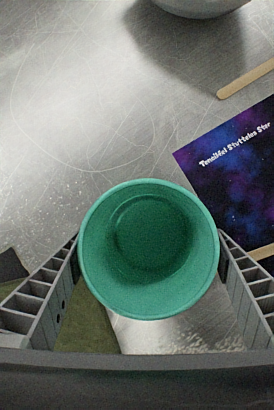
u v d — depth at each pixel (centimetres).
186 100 24.0
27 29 24.6
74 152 24.1
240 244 23.5
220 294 23.4
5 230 24.0
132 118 24.1
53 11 24.6
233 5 19.0
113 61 24.3
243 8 24.2
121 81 24.2
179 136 23.9
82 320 23.4
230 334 23.3
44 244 23.9
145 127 24.0
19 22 24.6
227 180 23.7
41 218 23.9
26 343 7.8
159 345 23.4
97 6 24.5
